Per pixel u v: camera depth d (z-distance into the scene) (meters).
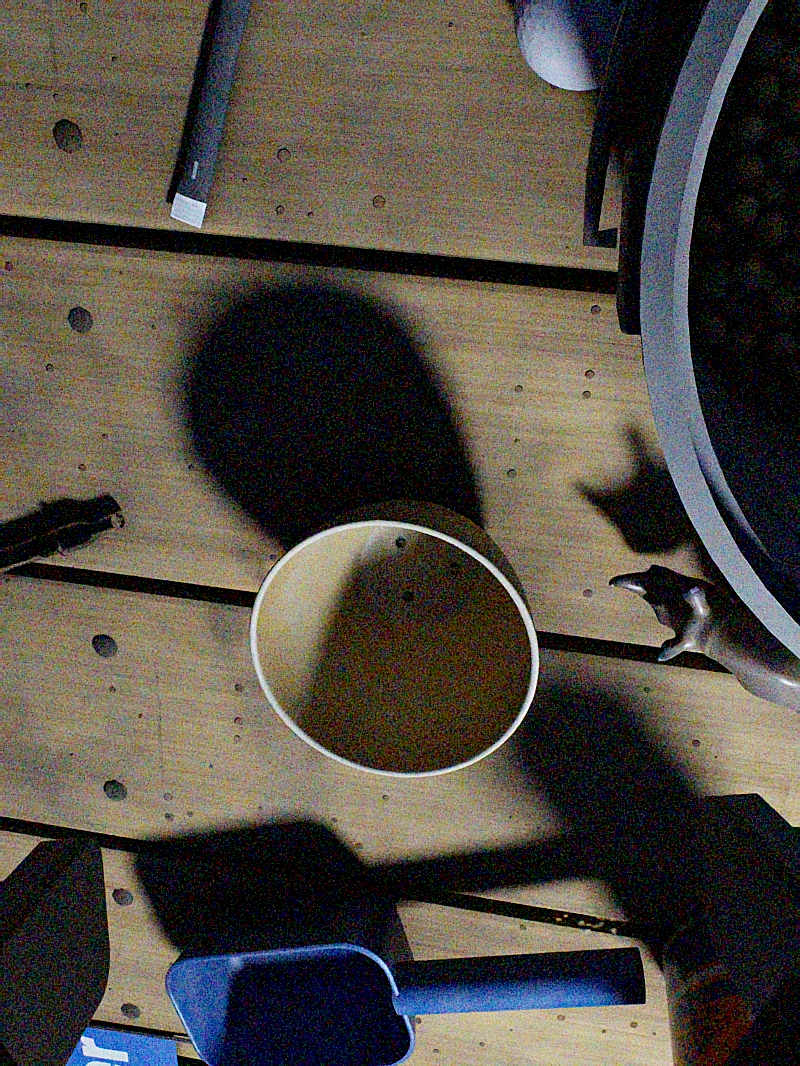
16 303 0.374
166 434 0.385
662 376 0.163
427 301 0.349
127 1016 0.518
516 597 0.309
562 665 0.399
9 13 0.334
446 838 0.442
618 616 0.385
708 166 0.305
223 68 0.324
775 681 0.319
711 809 0.129
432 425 0.367
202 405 0.378
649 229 0.155
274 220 0.347
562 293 0.341
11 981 0.102
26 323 0.376
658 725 0.402
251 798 0.450
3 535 0.415
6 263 0.368
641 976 0.402
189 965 0.456
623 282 0.175
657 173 0.152
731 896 0.123
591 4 0.269
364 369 0.362
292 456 0.380
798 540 0.212
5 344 0.381
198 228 0.353
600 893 0.440
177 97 0.336
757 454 0.255
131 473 0.394
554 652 0.398
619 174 0.324
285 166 0.339
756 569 0.179
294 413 0.373
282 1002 0.483
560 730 0.411
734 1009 0.383
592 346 0.346
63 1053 0.115
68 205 0.357
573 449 0.362
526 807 0.428
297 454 0.380
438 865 0.448
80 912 0.123
